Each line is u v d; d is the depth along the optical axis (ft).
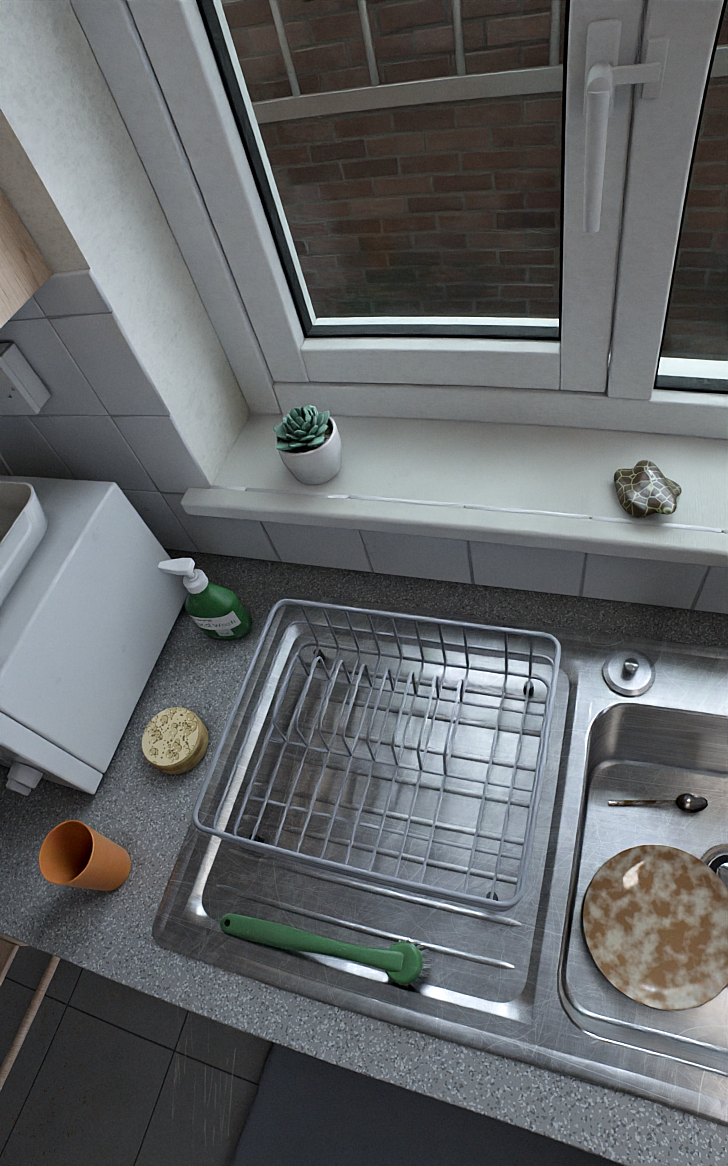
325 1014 2.076
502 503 2.530
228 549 3.320
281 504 2.750
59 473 3.123
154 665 3.067
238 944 2.254
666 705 2.483
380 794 2.521
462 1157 3.882
